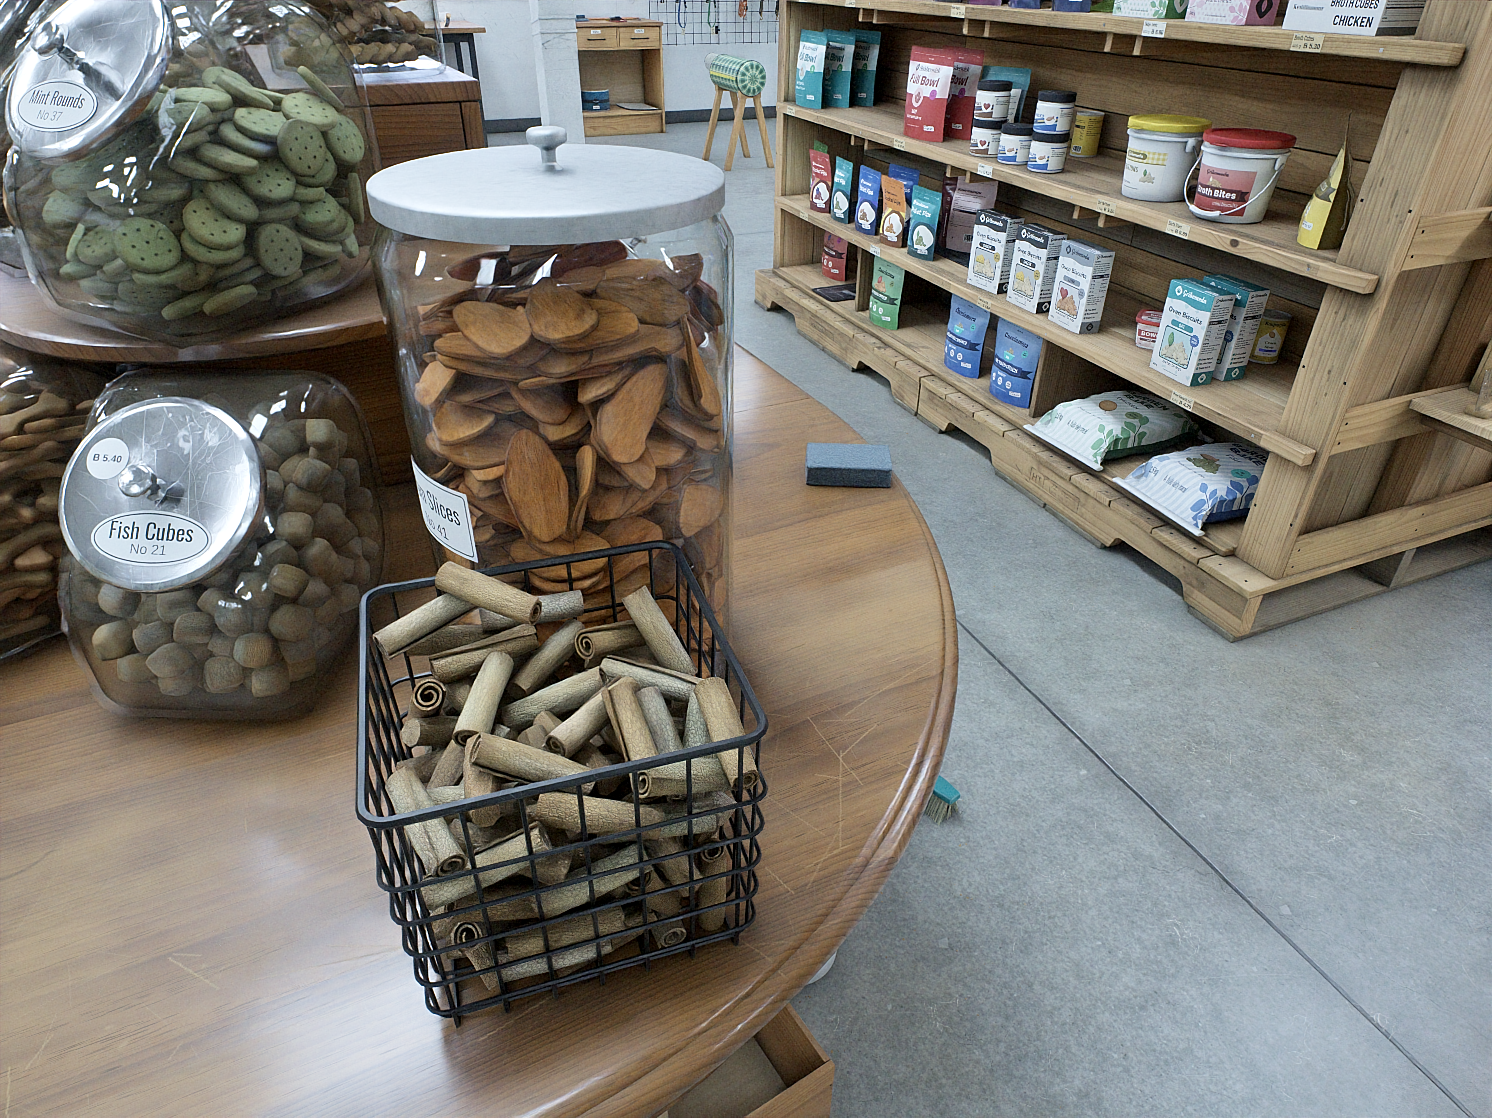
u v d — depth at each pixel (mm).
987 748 1756
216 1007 512
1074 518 2419
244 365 887
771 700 727
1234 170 1915
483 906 446
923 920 1441
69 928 552
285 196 696
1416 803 1652
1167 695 1887
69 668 751
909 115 2838
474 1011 511
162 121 638
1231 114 2252
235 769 660
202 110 649
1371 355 1881
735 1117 1188
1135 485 2260
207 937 548
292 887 578
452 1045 495
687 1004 516
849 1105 1208
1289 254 1772
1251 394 2071
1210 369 2094
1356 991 1349
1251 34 1747
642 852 465
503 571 565
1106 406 2456
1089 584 2219
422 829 442
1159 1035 1291
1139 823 1607
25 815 624
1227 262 2349
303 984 524
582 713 492
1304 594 2163
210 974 528
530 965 496
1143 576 2250
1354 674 1949
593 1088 478
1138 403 2474
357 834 613
